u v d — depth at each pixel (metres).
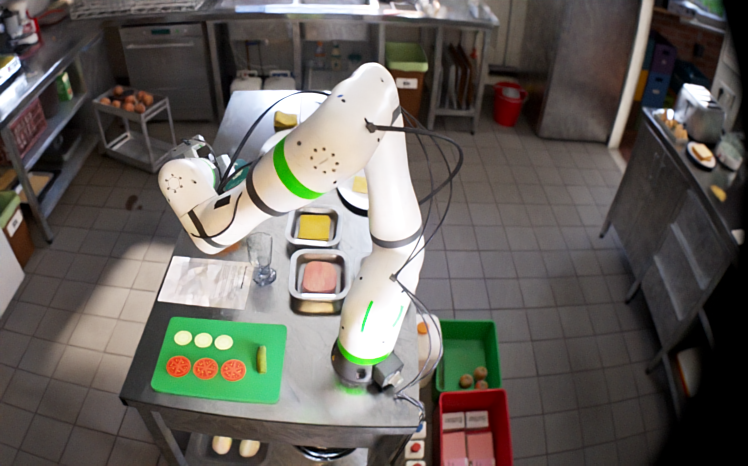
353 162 0.736
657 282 1.503
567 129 2.898
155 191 3.129
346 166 0.740
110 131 3.814
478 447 1.451
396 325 0.912
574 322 1.819
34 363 2.132
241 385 1.043
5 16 2.806
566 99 2.772
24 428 1.833
